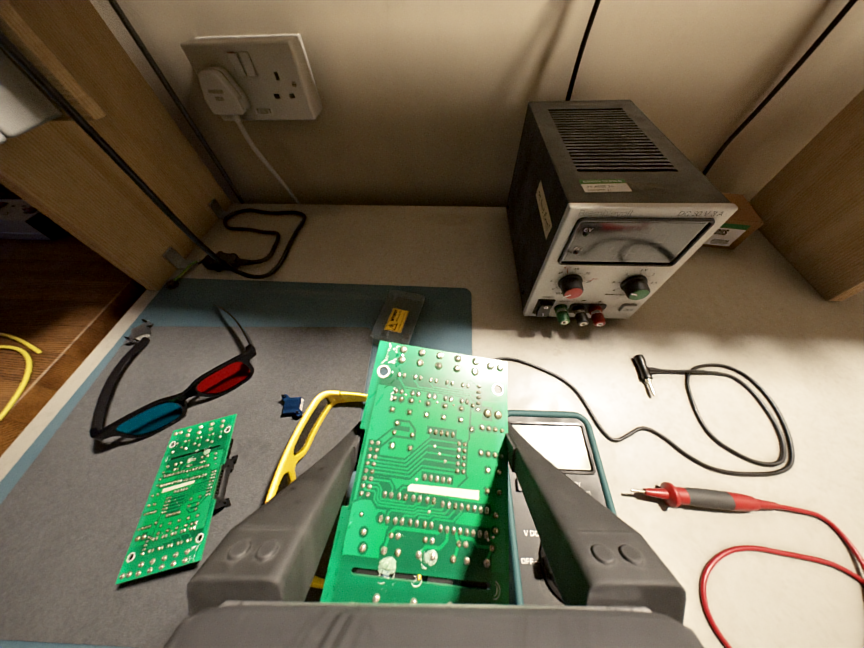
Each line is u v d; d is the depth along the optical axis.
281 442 0.283
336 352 0.341
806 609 0.207
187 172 0.455
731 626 0.203
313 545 0.074
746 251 0.424
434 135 0.452
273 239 0.479
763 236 0.442
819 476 0.255
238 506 0.253
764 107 0.390
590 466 0.233
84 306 0.405
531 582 0.194
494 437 0.121
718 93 0.381
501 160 0.476
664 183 0.243
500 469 0.115
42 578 0.228
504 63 0.373
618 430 0.283
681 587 0.058
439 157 0.480
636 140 0.291
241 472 0.269
